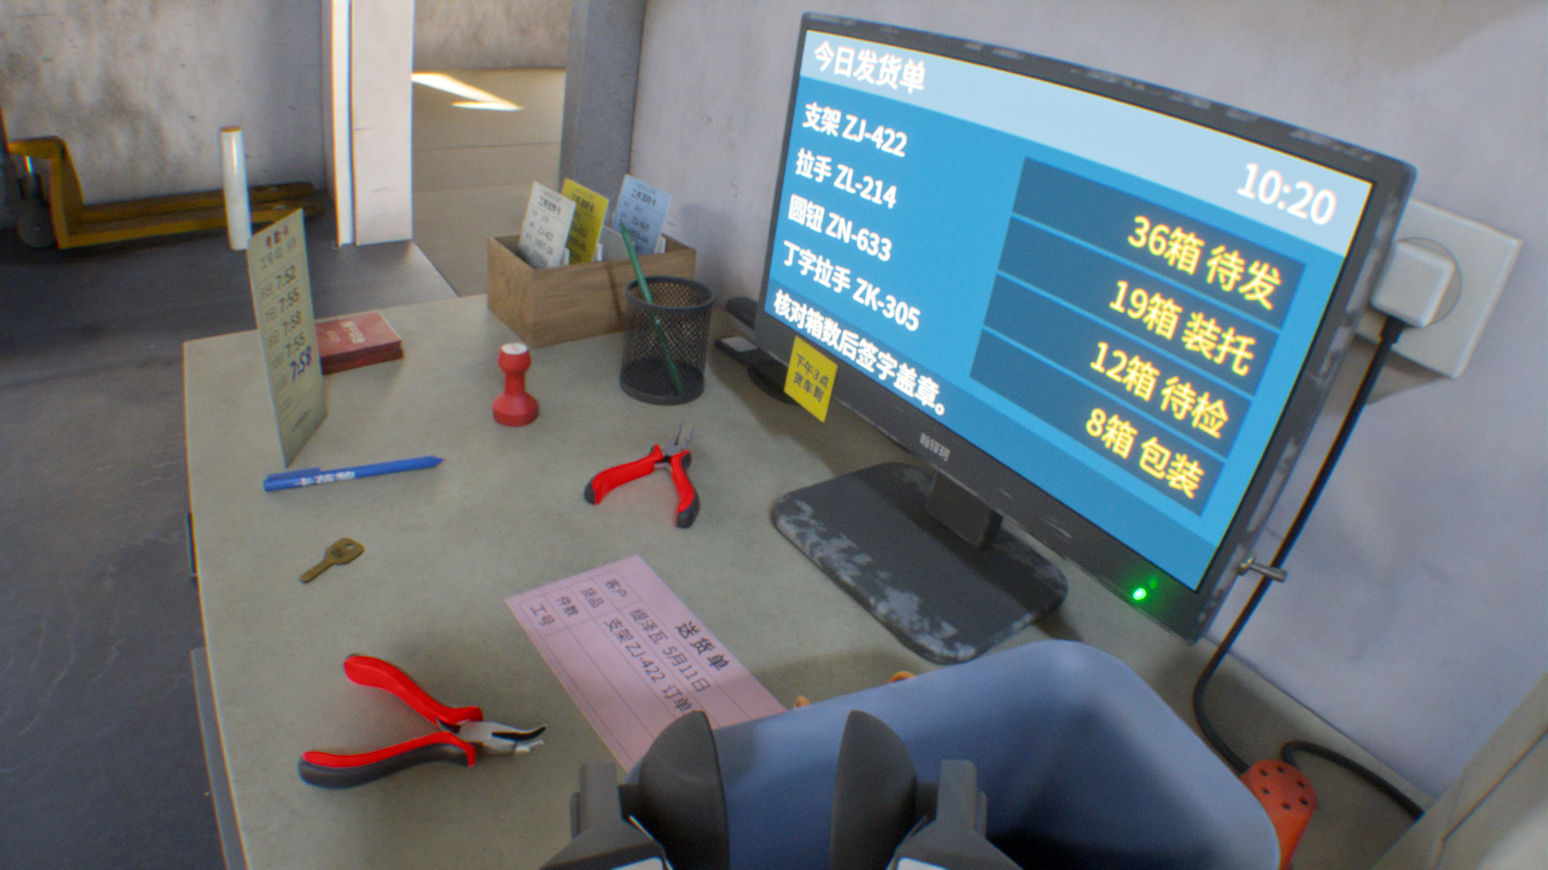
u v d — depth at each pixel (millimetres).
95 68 2812
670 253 859
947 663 488
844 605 531
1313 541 478
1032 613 527
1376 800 412
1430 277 341
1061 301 429
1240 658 534
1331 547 468
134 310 2304
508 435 650
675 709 430
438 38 8975
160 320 2269
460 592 481
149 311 2313
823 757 266
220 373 659
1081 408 433
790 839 275
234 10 3094
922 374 525
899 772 128
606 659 454
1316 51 412
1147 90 360
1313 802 310
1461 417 389
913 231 505
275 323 520
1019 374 463
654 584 519
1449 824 281
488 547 524
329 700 385
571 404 711
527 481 598
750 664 471
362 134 2898
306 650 411
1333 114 414
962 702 291
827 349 596
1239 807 246
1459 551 400
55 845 838
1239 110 327
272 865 296
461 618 461
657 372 784
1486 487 383
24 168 2789
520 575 505
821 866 292
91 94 2850
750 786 255
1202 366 369
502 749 375
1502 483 375
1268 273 332
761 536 585
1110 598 573
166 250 2813
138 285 2482
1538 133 326
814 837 281
